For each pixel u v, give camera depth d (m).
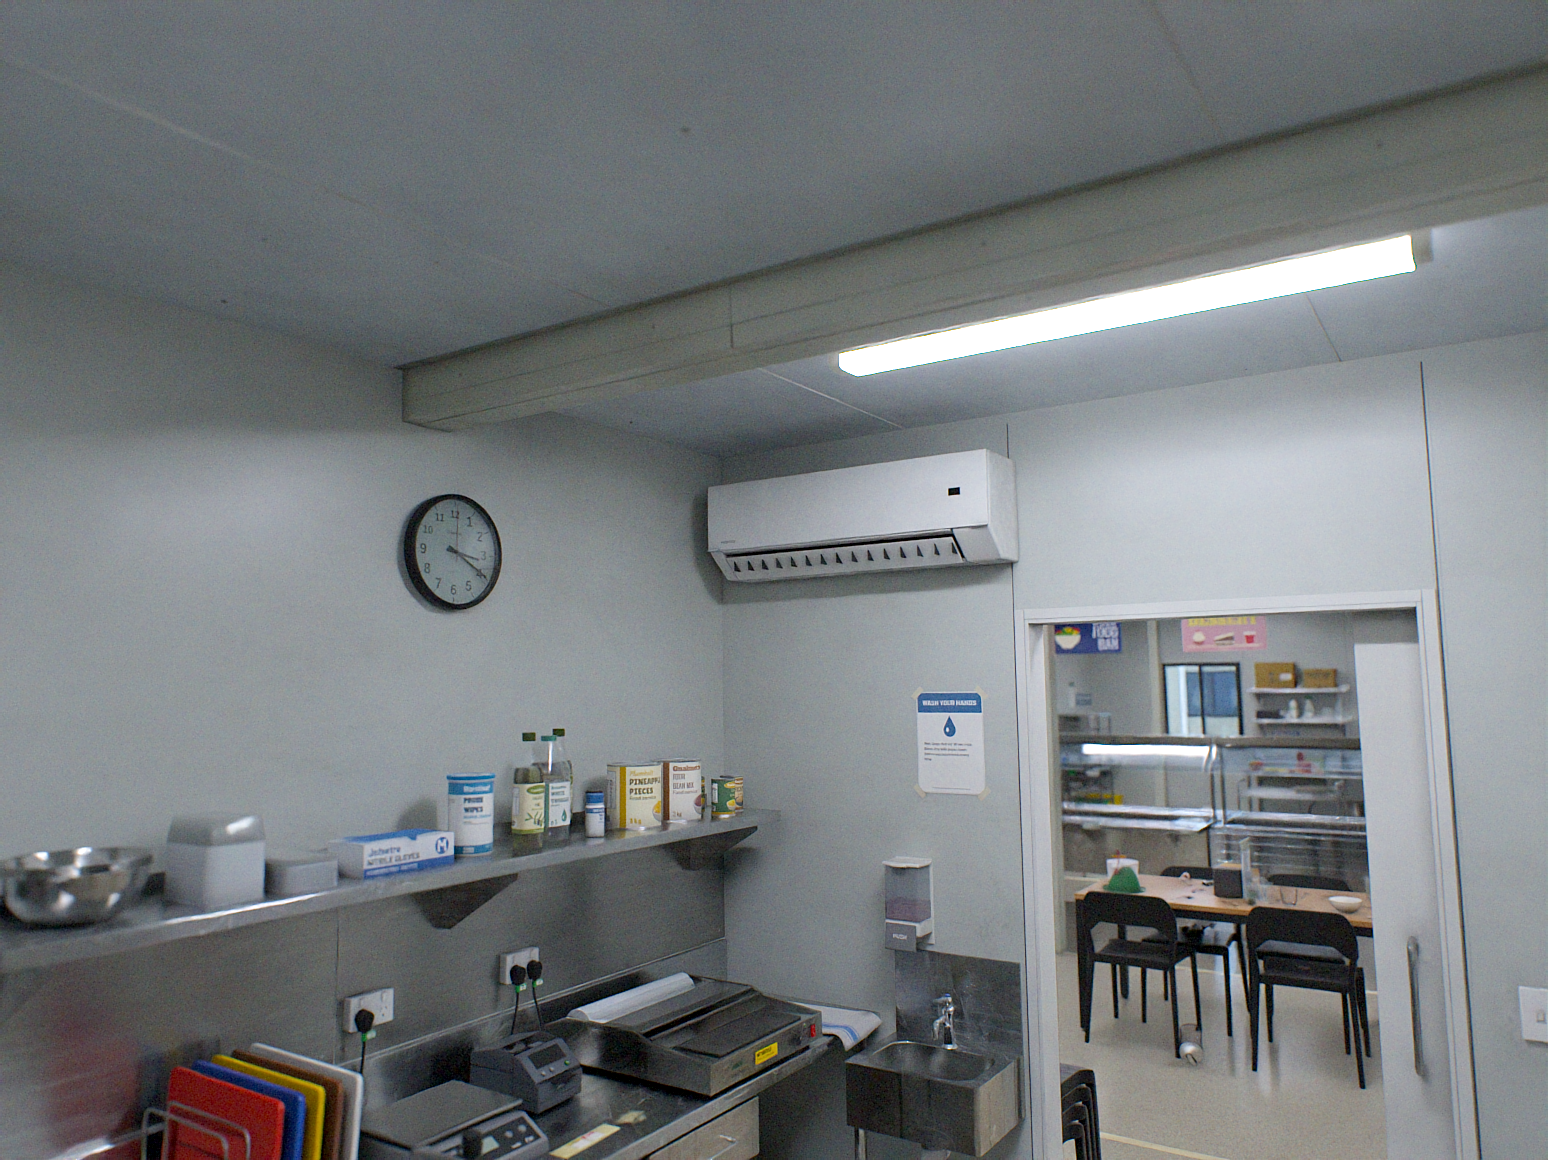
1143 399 3.067
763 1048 2.833
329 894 2.166
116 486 2.171
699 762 3.301
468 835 2.604
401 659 2.703
